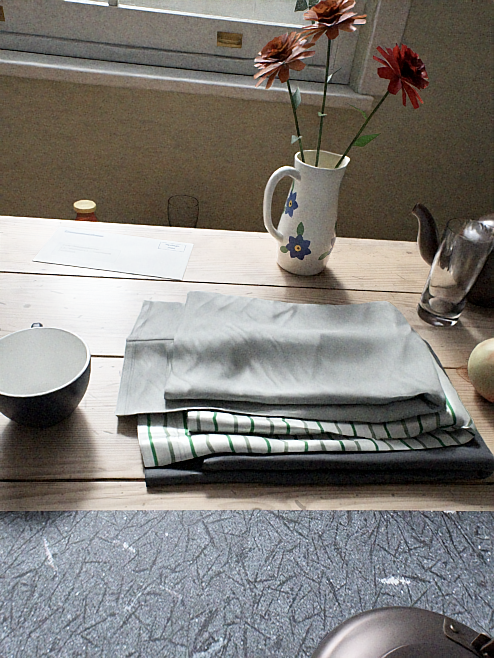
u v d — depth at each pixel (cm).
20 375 52.5
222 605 38.9
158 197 134.7
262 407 52.6
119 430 51.2
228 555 42.0
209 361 56.5
